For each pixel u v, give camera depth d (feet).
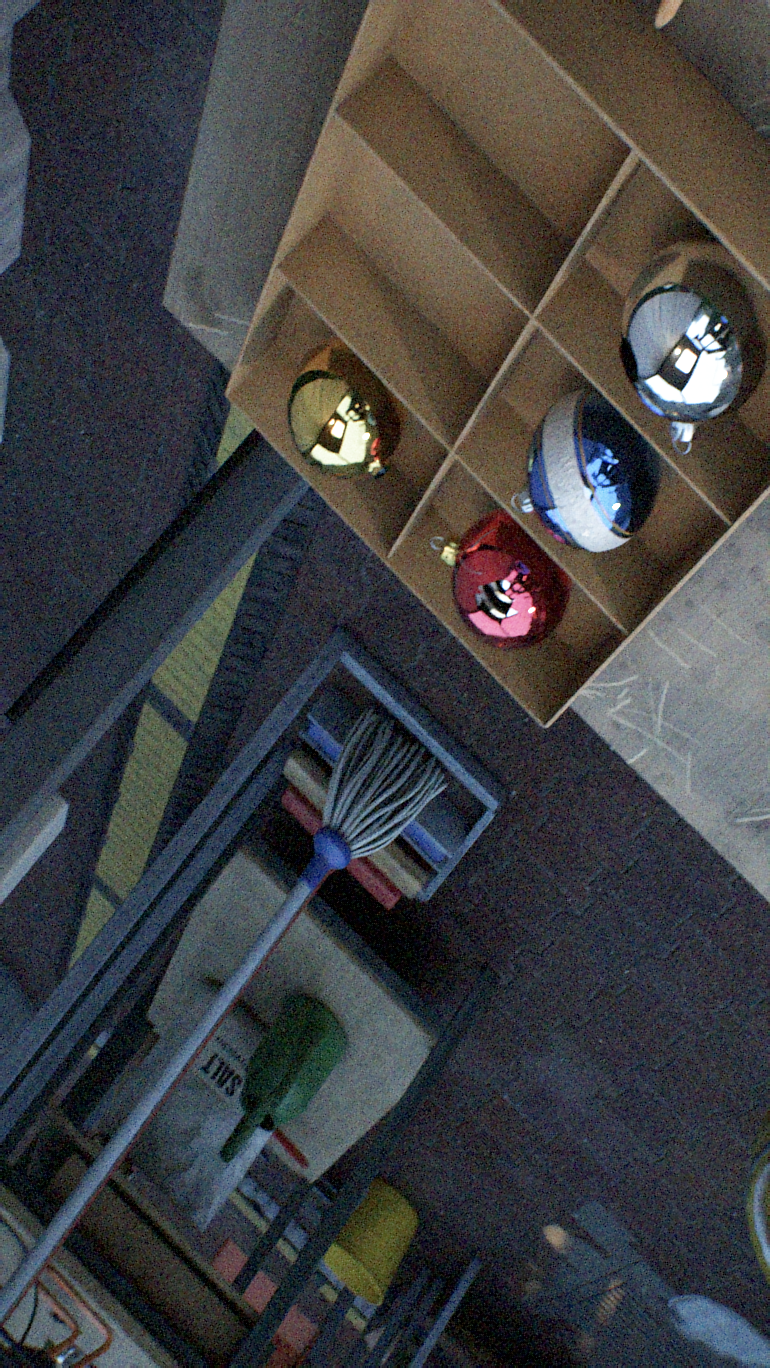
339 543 8.834
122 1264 9.705
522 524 2.544
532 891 9.781
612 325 2.296
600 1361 13.838
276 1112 11.078
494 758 9.151
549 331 2.259
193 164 2.766
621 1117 10.839
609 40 2.003
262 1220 17.159
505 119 2.258
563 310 2.277
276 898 10.656
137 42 7.410
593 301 2.298
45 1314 10.746
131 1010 13.914
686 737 2.861
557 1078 11.096
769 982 8.778
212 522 4.924
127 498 10.001
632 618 2.553
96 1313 9.534
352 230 2.592
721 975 9.023
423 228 2.489
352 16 2.341
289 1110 11.122
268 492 5.008
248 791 10.377
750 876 2.989
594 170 2.214
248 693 10.543
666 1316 12.382
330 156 2.398
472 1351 15.895
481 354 2.577
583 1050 10.600
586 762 8.607
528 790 9.129
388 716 9.607
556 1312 13.795
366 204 2.536
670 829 8.493
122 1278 9.530
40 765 4.538
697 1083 9.918
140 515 10.026
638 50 2.013
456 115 2.310
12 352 9.815
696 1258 11.417
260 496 4.996
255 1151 12.031
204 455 8.992
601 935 9.579
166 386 8.979
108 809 12.970
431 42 2.259
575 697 2.720
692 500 2.476
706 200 1.974
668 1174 10.908
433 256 2.512
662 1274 11.945
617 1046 10.277
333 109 2.251
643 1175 11.159
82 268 8.795
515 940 10.291
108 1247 9.715
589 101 1.967
